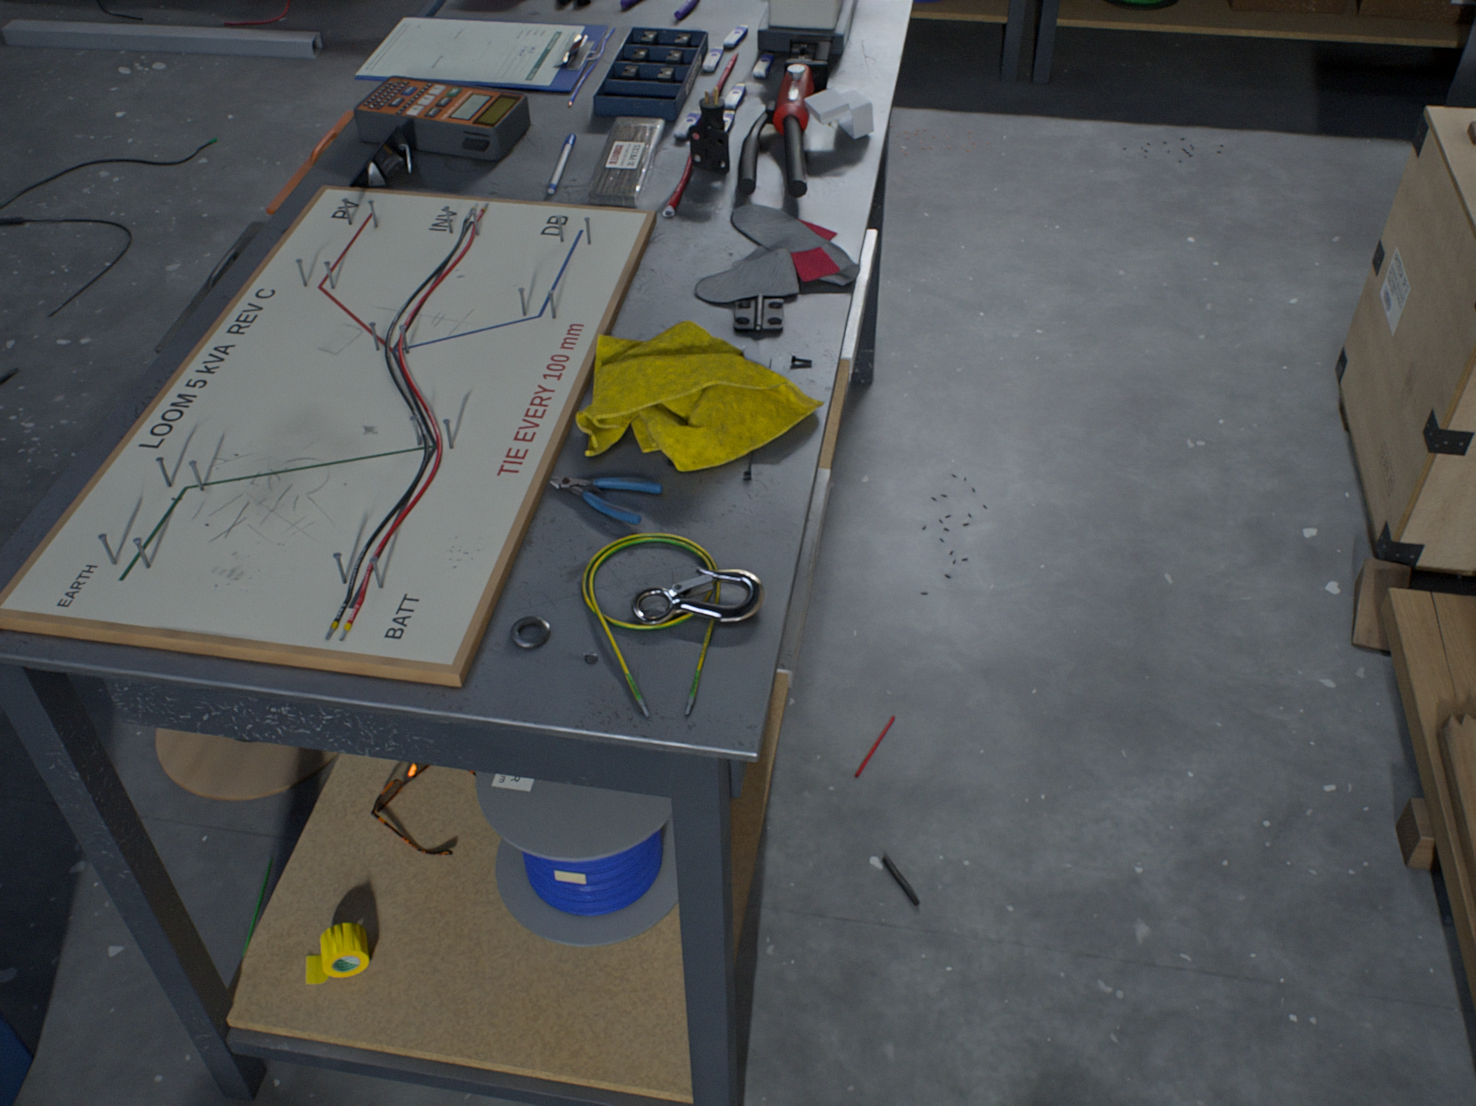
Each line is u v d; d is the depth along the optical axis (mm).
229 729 1360
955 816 2167
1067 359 3046
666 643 1218
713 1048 1524
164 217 3561
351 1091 1858
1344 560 2571
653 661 1203
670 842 1919
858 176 1822
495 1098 1848
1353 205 3508
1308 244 3376
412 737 1315
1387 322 2610
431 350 1521
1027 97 3980
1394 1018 1910
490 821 1716
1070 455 2805
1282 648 2413
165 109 4013
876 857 2114
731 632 1226
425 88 1929
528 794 1745
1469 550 2435
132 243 3470
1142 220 3471
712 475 1384
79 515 1330
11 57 4293
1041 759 2245
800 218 1746
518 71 2060
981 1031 1906
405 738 1319
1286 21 3904
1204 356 3046
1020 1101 1833
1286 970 1965
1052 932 2016
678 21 2197
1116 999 1937
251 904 2072
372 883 1887
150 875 1528
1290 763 2231
